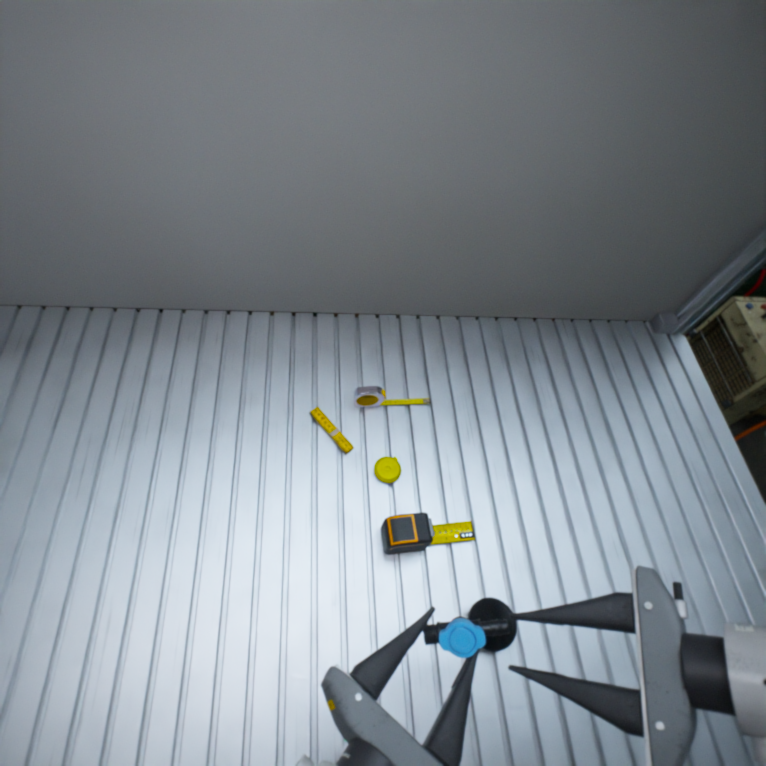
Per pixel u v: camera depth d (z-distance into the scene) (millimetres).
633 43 623
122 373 938
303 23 583
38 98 639
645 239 921
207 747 654
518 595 798
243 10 568
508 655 751
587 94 676
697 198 844
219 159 729
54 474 816
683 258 972
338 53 613
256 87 643
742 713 342
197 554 780
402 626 766
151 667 697
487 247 916
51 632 701
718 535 890
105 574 756
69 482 824
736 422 1920
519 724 706
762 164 791
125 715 662
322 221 841
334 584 776
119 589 739
